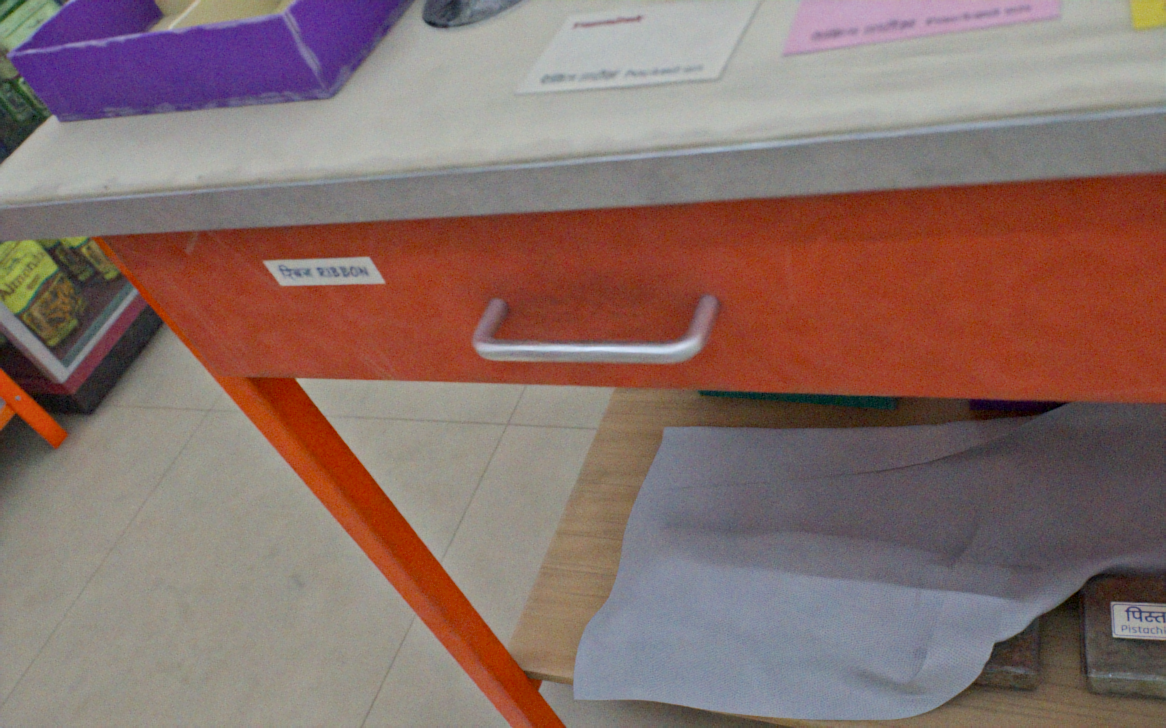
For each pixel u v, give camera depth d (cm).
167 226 54.6
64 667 154.6
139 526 170.6
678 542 100.7
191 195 51.9
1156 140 33.1
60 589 166.7
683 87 42.0
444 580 90.2
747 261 44.7
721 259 45.1
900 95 36.7
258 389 71.5
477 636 94.7
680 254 45.7
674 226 44.6
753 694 92.1
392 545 84.0
